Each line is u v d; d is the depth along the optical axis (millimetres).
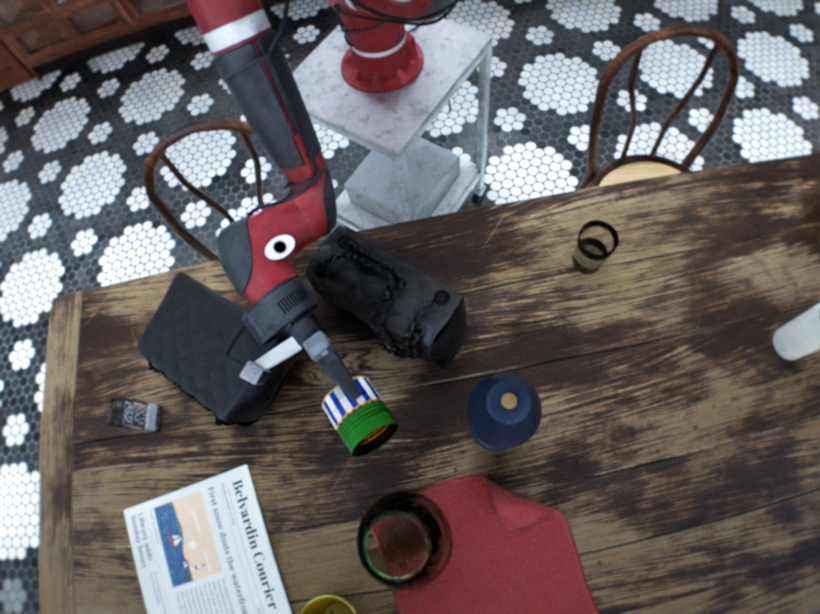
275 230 727
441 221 1053
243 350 842
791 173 1017
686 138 1956
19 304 1991
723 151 1919
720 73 2070
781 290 925
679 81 2069
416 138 1151
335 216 784
